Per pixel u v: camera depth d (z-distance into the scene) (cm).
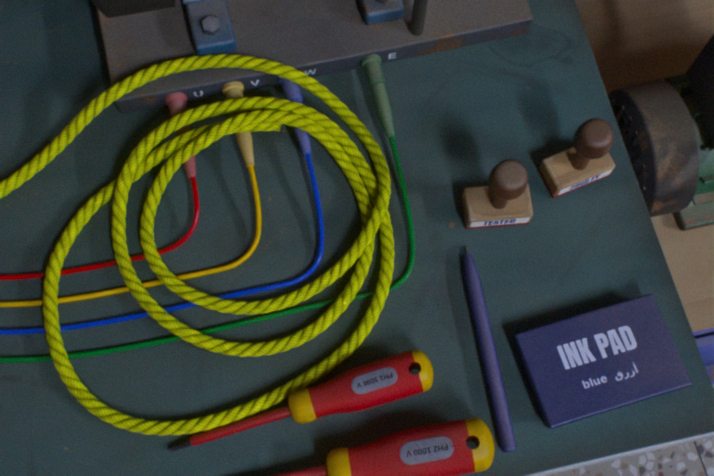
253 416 60.1
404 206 65.8
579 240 65.4
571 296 64.1
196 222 63.9
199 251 64.3
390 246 63.9
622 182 66.9
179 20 66.9
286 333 62.7
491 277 64.3
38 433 60.2
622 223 65.9
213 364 61.9
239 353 61.4
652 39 98.2
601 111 68.6
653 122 80.2
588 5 99.3
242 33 66.8
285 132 67.3
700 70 79.3
